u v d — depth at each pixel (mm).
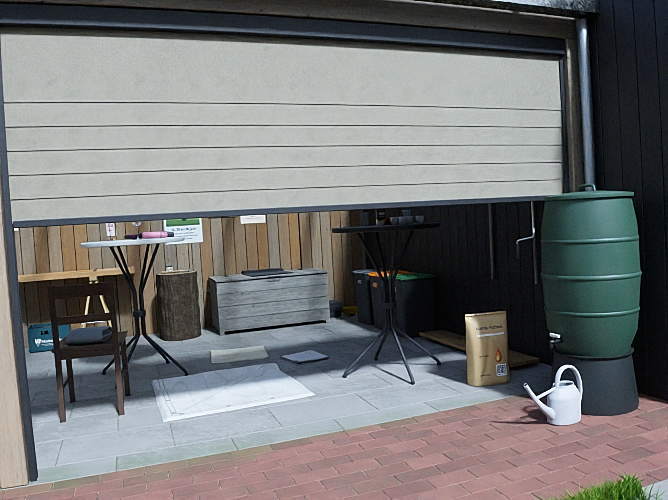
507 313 4586
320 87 3074
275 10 2928
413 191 3306
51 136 2629
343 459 2724
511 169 3536
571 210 3067
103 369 4818
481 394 3583
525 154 3566
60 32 2621
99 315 3529
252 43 2939
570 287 3079
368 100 3173
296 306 6354
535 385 3690
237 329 6131
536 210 4171
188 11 2787
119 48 2715
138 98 2752
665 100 3081
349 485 2453
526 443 2767
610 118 3459
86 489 2520
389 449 2811
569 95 3610
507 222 4504
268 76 2973
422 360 4539
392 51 3217
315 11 3003
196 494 2436
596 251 2999
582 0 3408
